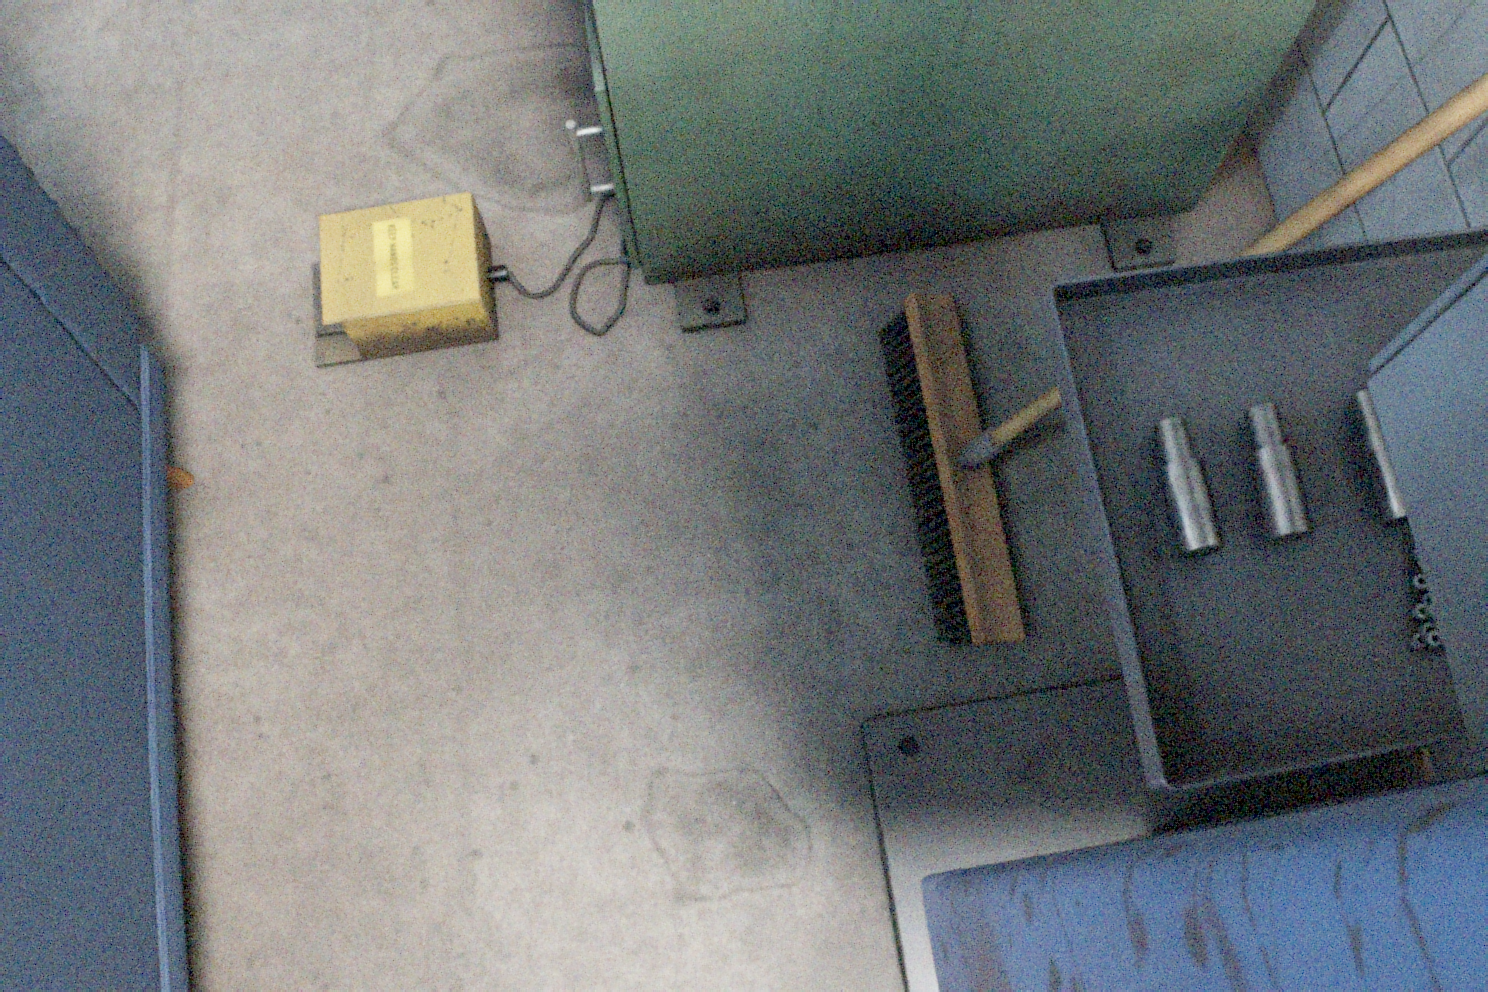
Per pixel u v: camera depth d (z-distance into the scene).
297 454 1.733
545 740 1.617
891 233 1.734
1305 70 1.654
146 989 1.239
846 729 1.615
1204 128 1.581
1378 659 0.694
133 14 1.955
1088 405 0.740
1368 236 1.567
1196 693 0.691
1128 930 0.181
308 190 1.852
